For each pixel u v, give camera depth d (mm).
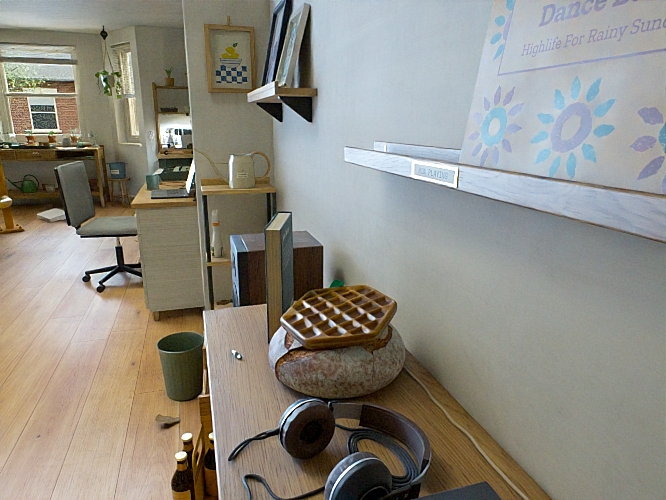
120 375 2192
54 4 4744
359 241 1052
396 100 814
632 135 335
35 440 1743
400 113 802
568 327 470
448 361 707
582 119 379
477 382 635
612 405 425
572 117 389
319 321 725
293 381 671
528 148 435
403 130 796
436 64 677
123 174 6391
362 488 438
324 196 1304
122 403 1974
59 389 2074
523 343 538
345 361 662
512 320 554
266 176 1921
